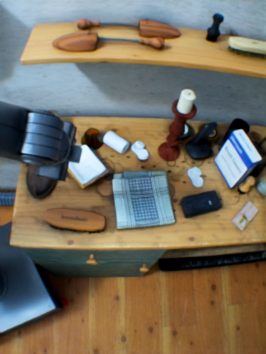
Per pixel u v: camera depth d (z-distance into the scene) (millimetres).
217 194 884
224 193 888
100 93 917
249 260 1522
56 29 634
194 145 918
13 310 1039
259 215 859
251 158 749
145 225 799
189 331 1317
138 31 648
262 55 639
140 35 634
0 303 1045
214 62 612
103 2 607
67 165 530
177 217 837
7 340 1209
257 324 1339
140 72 837
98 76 847
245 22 646
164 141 966
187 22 664
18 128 347
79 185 862
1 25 633
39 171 495
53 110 884
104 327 1304
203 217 843
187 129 969
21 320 1022
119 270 1154
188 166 926
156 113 1020
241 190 871
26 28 657
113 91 911
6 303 1049
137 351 1252
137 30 650
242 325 1337
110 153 926
